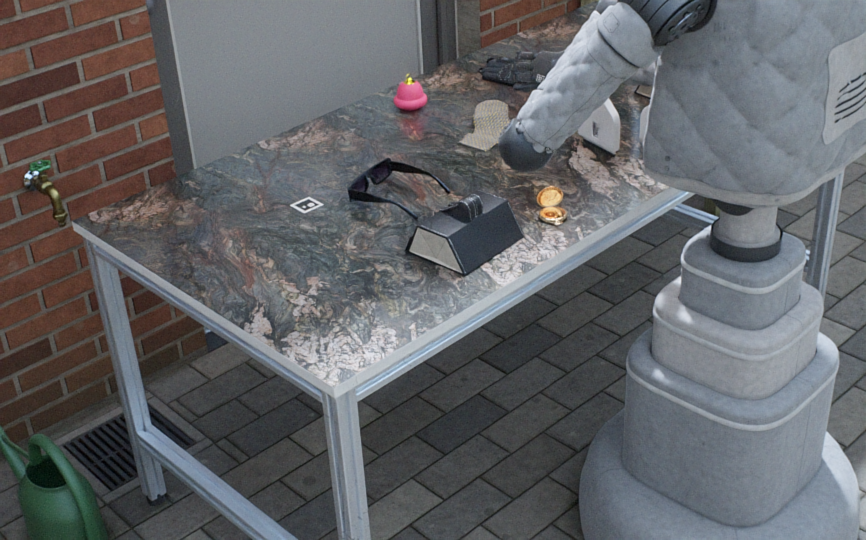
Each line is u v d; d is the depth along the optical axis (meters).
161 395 3.005
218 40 2.998
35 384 2.814
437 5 3.459
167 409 2.953
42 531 2.445
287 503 2.633
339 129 2.578
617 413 2.570
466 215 2.077
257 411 2.926
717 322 2.130
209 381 3.055
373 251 2.118
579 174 2.329
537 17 3.599
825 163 1.864
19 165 2.582
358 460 1.898
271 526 2.258
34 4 2.468
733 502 2.208
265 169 2.429
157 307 2.991
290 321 1.938
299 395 2.976
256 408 2.936
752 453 2.138
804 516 2.251
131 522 2.607
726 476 2.185
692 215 3.196
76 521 2.424
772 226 2.082
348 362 1.830
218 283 2.054
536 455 2.724
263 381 3.036
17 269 2.667
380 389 2.974
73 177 2.681
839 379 2.899
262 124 3.195
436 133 2.532
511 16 3.516
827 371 2.197
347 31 3.285
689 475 2.247
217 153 3.126
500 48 2.940
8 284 2.663
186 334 3.083
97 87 2.640
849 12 1.779
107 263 2.328
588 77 1.794
